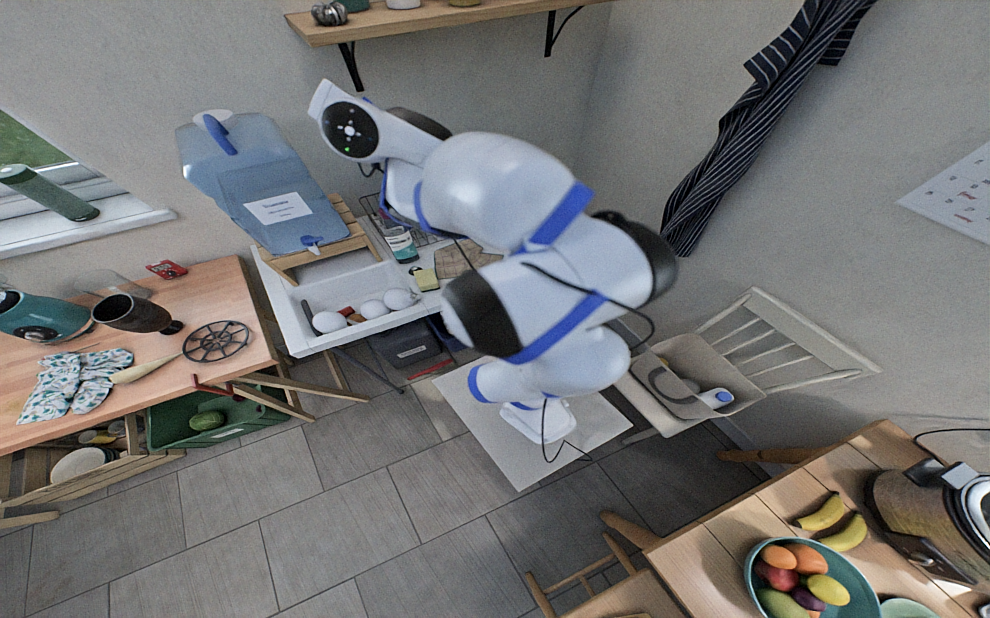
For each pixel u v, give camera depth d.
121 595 1.260
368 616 1.213
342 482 1.466
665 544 0.724
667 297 1.379
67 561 1.322
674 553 0.714
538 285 0.235
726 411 0.990
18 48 0.585
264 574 1.287
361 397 1.605
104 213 0.906
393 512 1.397
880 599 0.665
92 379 0.851
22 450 1.572
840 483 0.783
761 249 0.938
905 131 0.600
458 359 1.799
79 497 1.452
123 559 1.323
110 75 0.657
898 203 0.655
